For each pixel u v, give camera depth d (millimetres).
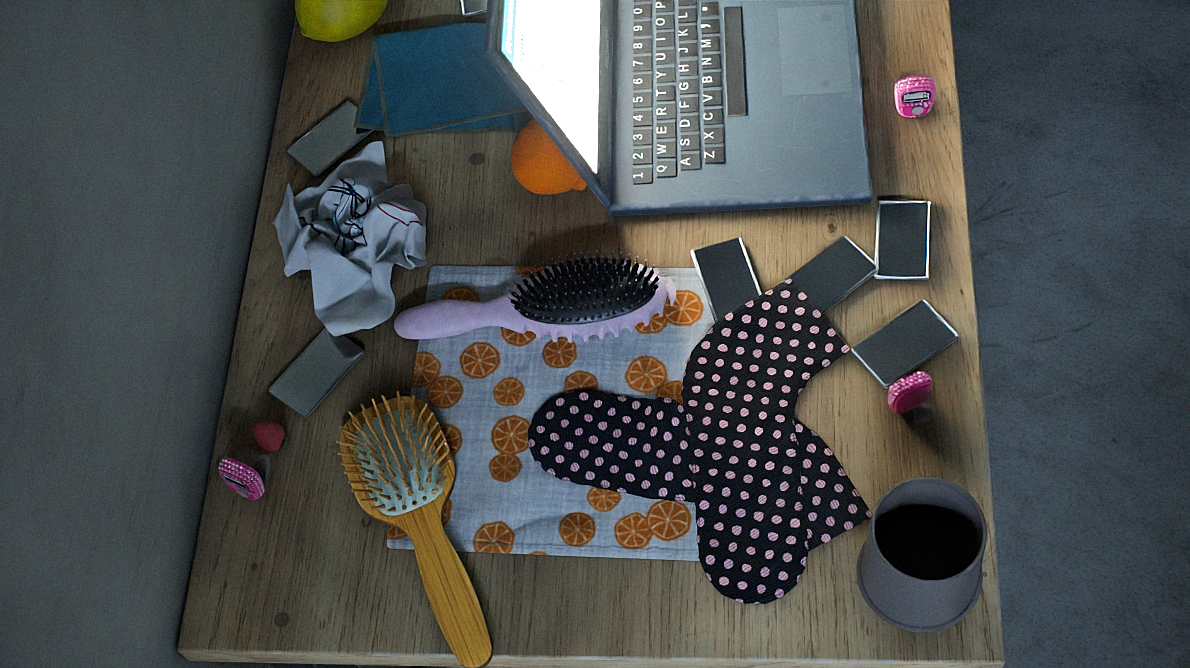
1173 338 2006
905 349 1199
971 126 2210
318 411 1240
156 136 1137
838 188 1267
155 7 1136
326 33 1394
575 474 1180
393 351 1259
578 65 1269
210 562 1184
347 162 1338
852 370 1201
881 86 1334
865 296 1233
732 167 1290
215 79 1259
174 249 1170
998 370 2013
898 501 1060
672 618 1119
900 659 1084
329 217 1319
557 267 1279
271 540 1188
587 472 1180
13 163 921
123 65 1080
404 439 1191
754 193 1274
